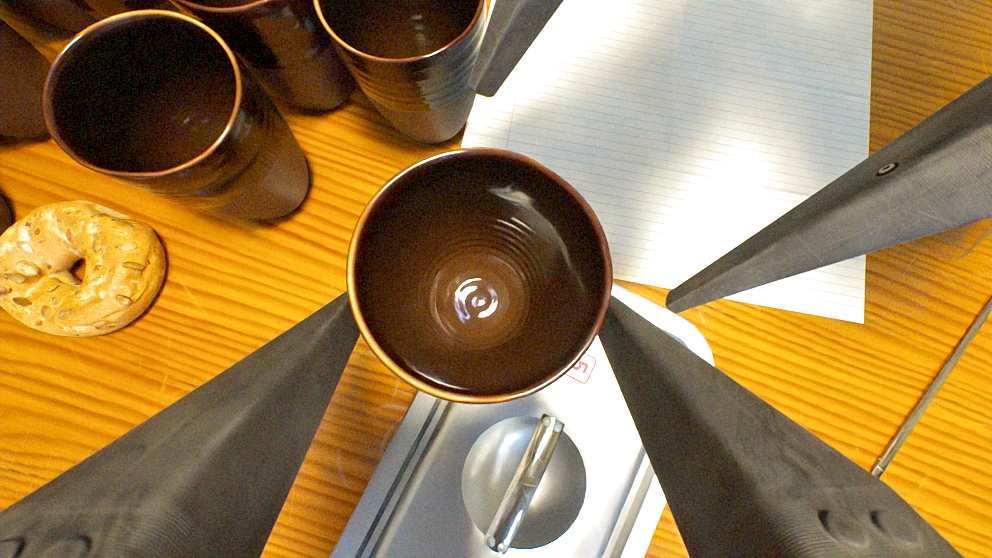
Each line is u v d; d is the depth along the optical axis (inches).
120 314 8.27
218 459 2.12
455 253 7.02
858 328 9.67
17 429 8.48
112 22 6.08
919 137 2.94
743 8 10.87
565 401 8.19
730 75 10.54
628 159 10.04
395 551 7.62
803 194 10.11
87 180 9.36
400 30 8.52
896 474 9.18
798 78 10.62
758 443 2.27
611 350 4.18
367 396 8.91
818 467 2.10
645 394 3.31
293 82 8.07
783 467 2.10
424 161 4.31
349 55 6.30
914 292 9.88
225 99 7.92
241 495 2.29
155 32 6.39
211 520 2.03
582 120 10.14
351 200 9.58
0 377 8.62
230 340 8.96
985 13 11.25
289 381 2.87
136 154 7.00
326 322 3.64
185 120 7.87
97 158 6.04
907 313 9.79
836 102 10.56
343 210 9.54
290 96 8.66
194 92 7.59
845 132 10.44
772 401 9.31
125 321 8.49
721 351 9.43
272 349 3.12
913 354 9.64
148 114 7.25
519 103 10.14
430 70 6.44
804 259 3.28
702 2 10.84
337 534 8.45
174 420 2.30
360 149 9.79
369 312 4.13
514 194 5.13
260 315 9.07
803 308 9.65
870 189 2.89
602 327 4.50
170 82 7.22
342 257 9.36
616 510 7.92
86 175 9.38
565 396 8.21
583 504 7.94
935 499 9.13
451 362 5.48
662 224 9.81
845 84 10.66
